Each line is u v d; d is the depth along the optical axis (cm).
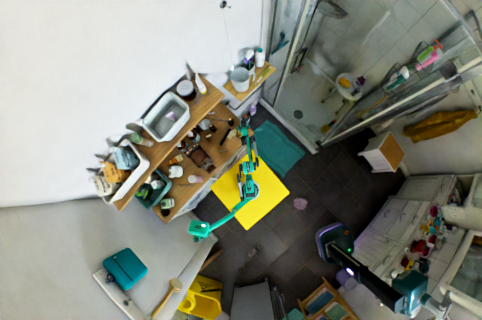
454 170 103.2
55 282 39.0
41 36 18.6
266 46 110.7
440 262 91.9
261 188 127.5
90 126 57.6
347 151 202.0
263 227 208.3
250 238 209.2
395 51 92.8
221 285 205.8
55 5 15.4
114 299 55.6
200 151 116.2
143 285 76.9
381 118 79.0
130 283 64.7
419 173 162.9
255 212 127.5
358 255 168.4
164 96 78.6
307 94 197.6
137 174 83.1
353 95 150.5
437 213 105.8
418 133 120.4
